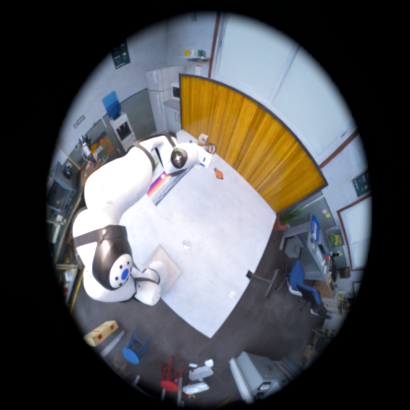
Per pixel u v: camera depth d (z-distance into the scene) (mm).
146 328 893
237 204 920
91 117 498
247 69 621
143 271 429
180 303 602
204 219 830
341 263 754
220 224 838
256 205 954
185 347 900
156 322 978
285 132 444
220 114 692
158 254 677
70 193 466
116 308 852
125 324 799
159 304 1094
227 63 670
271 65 421
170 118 1366
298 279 1068
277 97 657
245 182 1016
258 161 764
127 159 161
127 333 739
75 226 78
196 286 664
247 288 1360
